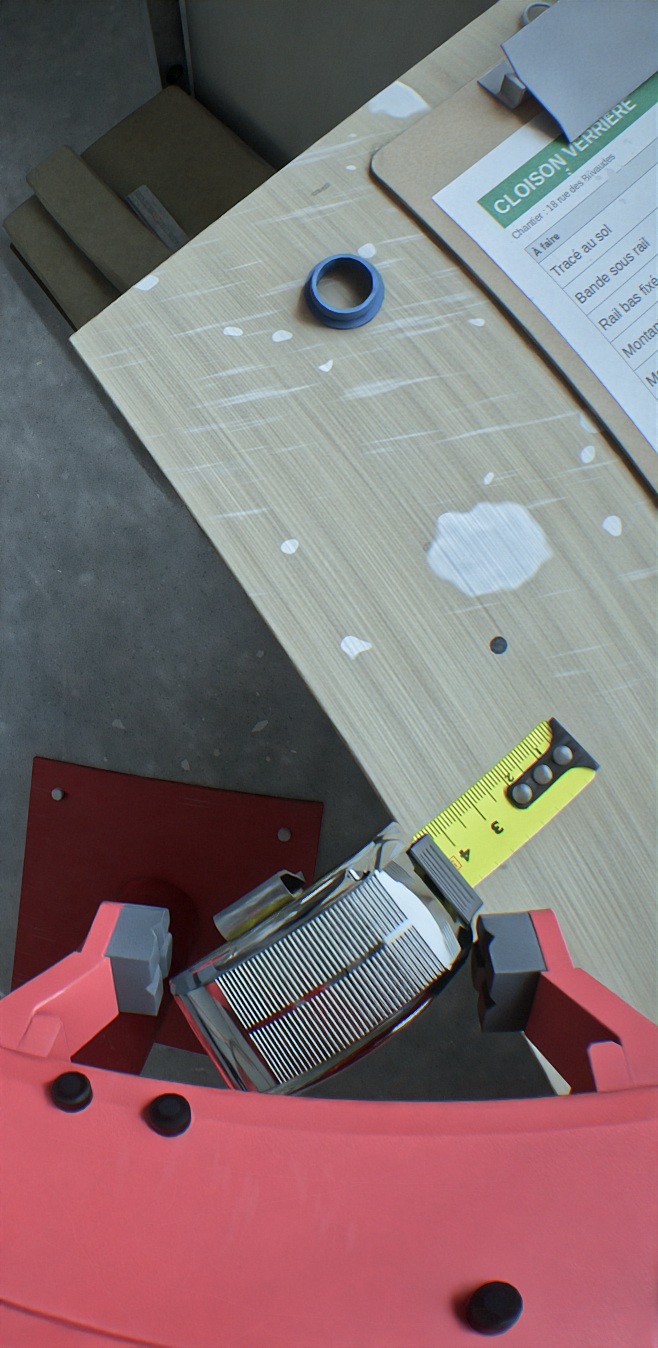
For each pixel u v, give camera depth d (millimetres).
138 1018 573
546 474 191
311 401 233
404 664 201
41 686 1031
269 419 239
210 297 258
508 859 170
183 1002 106
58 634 1037
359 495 220
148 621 978
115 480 1046
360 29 620
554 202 199
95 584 1027
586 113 193
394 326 224
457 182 218
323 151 247
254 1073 88
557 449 190
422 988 82
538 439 194
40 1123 70
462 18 484
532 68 198
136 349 269
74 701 1003
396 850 106
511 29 217
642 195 183
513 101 209
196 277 263
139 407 263
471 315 212
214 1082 764
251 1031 91
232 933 109
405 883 97
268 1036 89
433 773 189
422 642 200
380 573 211
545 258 199
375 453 220
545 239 200
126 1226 52
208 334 256
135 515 1020
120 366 270
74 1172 61
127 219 977
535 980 77
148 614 980
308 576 222
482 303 210
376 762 198
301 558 225
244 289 253
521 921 88
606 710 167
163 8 918
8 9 1358
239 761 875
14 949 952
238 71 913
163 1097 69
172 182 1002
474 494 201
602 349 185
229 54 902
